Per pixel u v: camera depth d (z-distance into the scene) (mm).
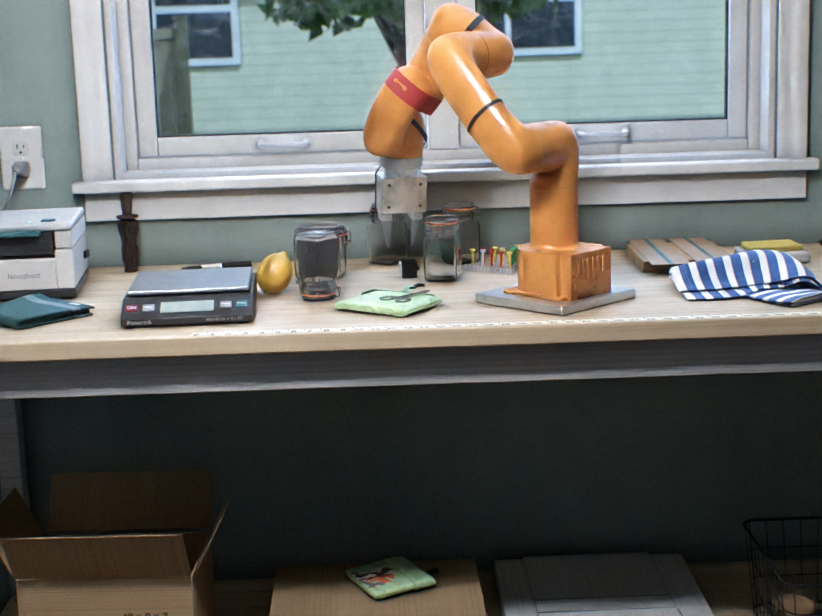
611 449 3104
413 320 2412
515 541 3140
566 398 3081
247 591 3061
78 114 2934
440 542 3137
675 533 3143
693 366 2412
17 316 2442
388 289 2677
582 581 2979
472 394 3075
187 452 3088
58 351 2346
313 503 3115
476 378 2409
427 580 2741
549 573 3026
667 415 3092
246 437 3084
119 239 2998
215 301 2449
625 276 2729
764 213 3013
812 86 2964
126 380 2398
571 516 3131
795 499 3133
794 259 2570
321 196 2976
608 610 2835
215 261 3011
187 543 2861
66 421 3070
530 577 3008
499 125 2388
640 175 2957
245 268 2637
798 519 2894
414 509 3122
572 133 2471
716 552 3153
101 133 2946
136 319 2411
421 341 2354
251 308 2434
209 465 3094
